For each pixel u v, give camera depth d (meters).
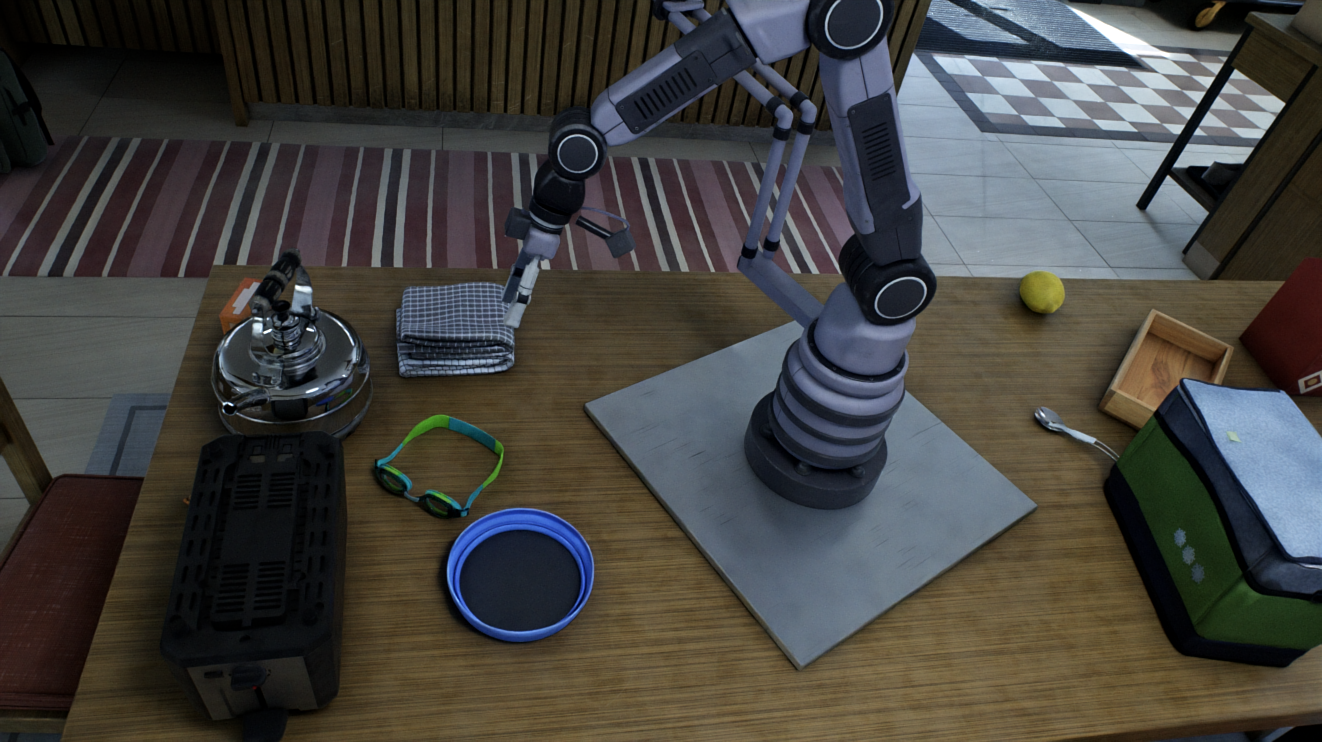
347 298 1.431
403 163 3.120
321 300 1.418
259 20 2.911
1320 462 1.103
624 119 0.836
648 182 3.251
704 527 1.172
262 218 2.778
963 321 1.617
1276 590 1.023
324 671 0.868
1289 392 1.584
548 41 3.115
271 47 2.992
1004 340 1.591
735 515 1.194
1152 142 4.163
